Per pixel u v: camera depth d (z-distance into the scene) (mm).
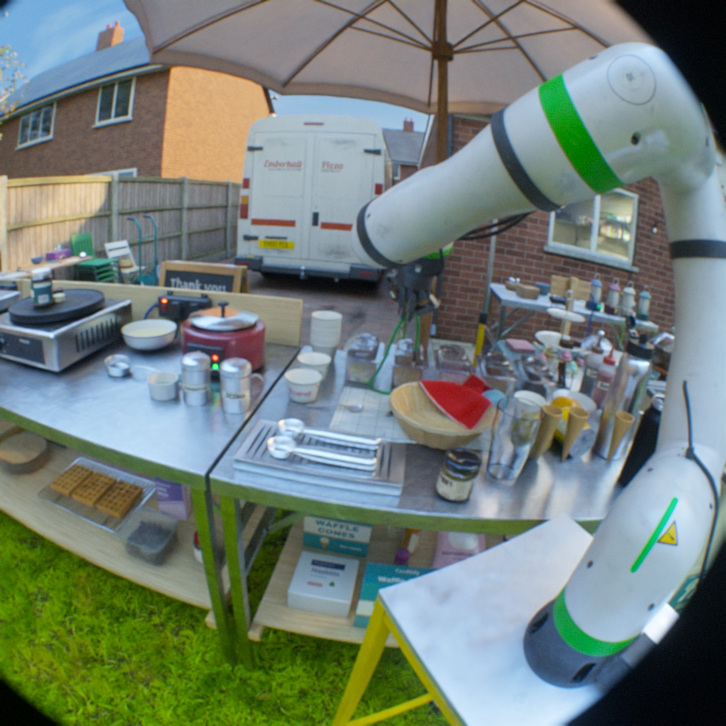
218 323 1069
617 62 196
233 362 910
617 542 253
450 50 1237
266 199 5659
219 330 1072
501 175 356
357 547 1159
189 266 2365
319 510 675
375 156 5160
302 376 1045
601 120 234
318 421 914
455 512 630
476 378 1029
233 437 839
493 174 364
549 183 319
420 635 379
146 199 5695
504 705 260
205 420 884
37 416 807
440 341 4276
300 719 820
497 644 349
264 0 1319
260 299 1335
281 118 5239
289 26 1605
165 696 835
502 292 2561
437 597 435
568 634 276
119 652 959
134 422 845
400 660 1046
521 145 315
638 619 215
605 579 253
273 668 996
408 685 940
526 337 4107
